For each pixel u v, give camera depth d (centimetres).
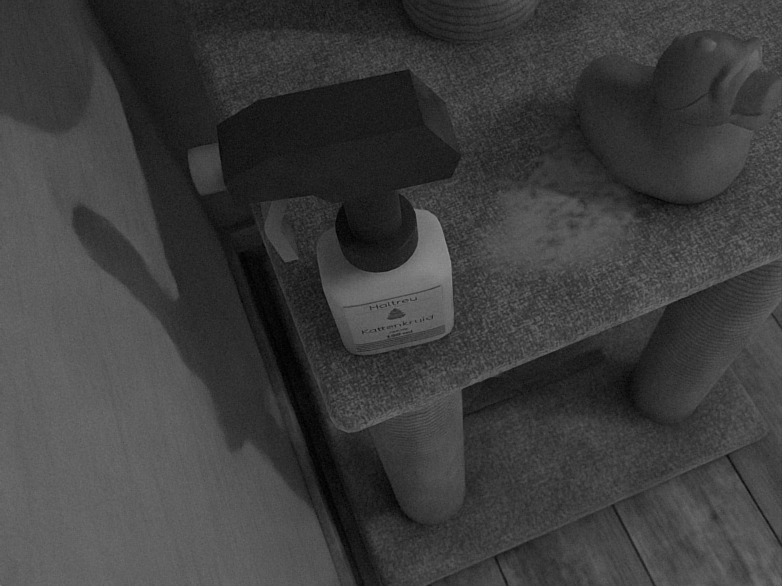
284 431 79.0
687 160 39.5
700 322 60.5
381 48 49.4
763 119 36.8
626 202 43.2
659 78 37.3
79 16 54.1
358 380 39.8
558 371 82.0
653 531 78.9
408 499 69.0
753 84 36.1
